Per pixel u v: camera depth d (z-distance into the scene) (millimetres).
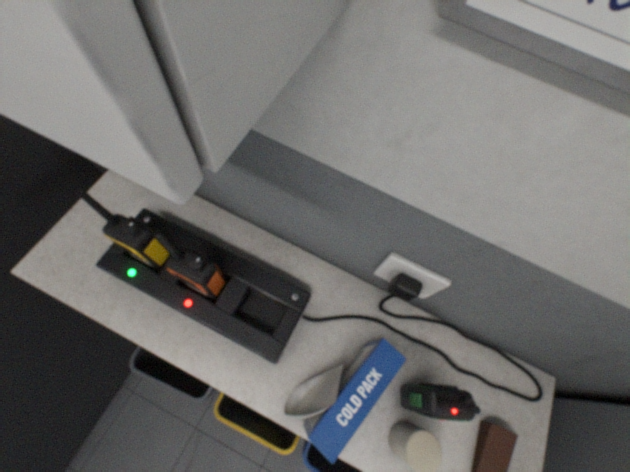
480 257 330
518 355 510
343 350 494
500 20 144
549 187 222
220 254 482
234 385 459
